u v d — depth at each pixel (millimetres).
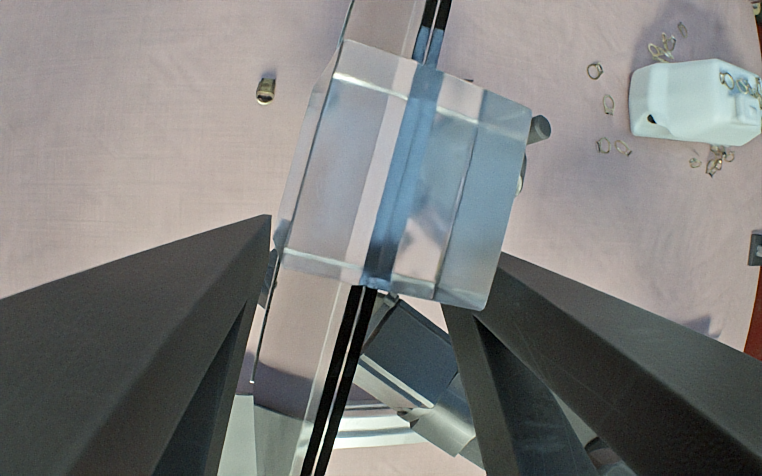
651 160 515
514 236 485
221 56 404
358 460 487
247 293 64
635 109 468
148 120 399
